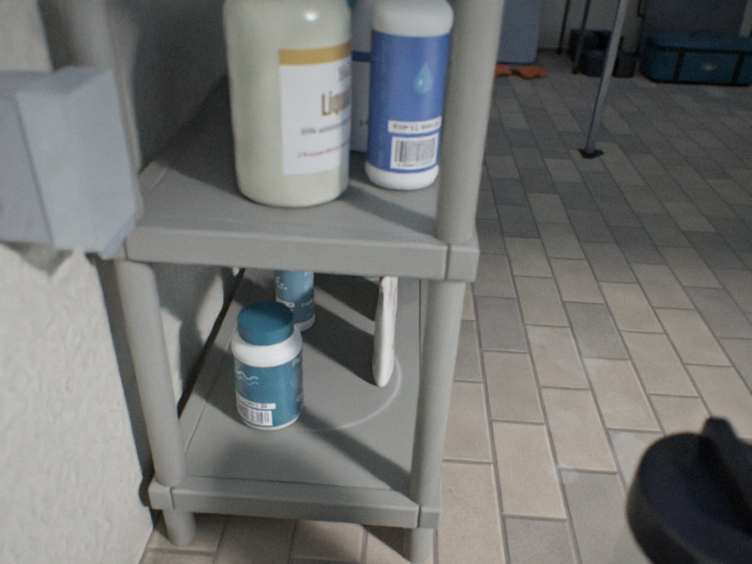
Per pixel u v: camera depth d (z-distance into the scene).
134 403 0.832
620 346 1.339
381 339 0.969
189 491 0.840
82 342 0.681
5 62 0.523
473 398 1.187
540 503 0.993
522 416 1.153
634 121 2.617
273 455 0.896
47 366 0.615
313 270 0.650
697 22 3.497
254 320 0.867
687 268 1.624
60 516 0.660
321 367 1.059
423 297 1.246
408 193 0.730
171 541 0.908
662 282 1.562
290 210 0.682
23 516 0.592
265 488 0.847
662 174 2.147
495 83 3.026
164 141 0.878
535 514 0.976
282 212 0.677
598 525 0.964
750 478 0.426
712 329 1.404
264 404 0.898
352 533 0.935
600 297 1.495
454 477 1.029
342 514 0.843
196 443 0.910
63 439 0.655
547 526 0.959
